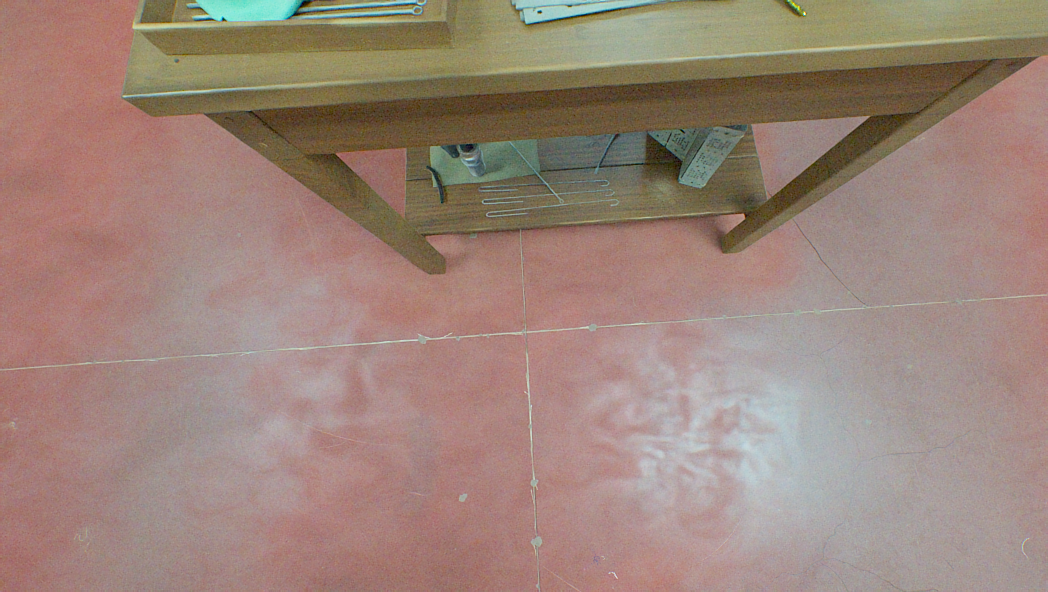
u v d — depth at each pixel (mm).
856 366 1052
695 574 948
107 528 985
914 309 1084
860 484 987
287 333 1090
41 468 1019
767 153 1195
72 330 1099
